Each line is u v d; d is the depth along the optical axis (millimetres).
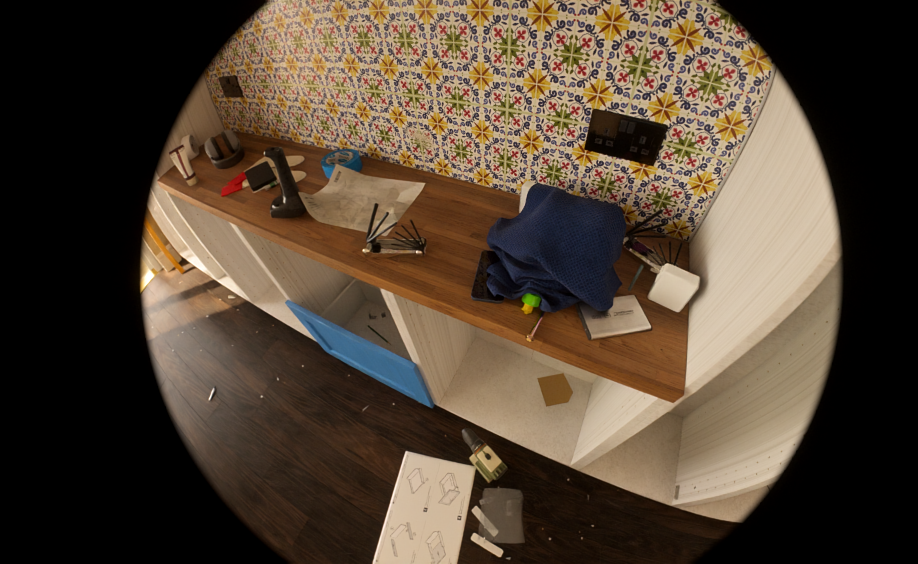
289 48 745
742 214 444
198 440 1154
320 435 1229
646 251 653
